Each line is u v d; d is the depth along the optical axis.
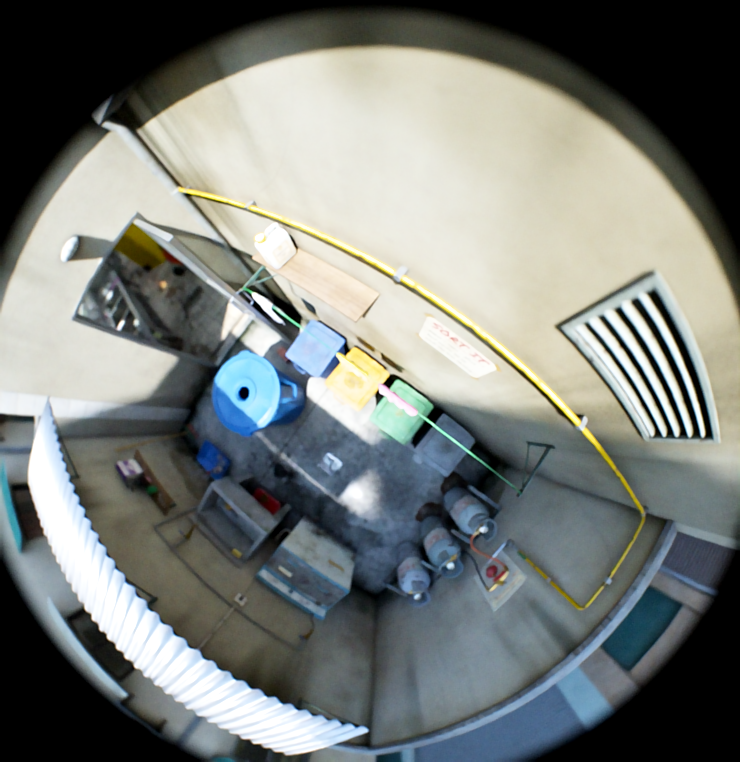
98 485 1.025
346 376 2.016
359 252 0.667
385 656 1.319
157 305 2.904
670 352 0.199
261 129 0.303
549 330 0.459
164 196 0.813
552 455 1.085
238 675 0.634
